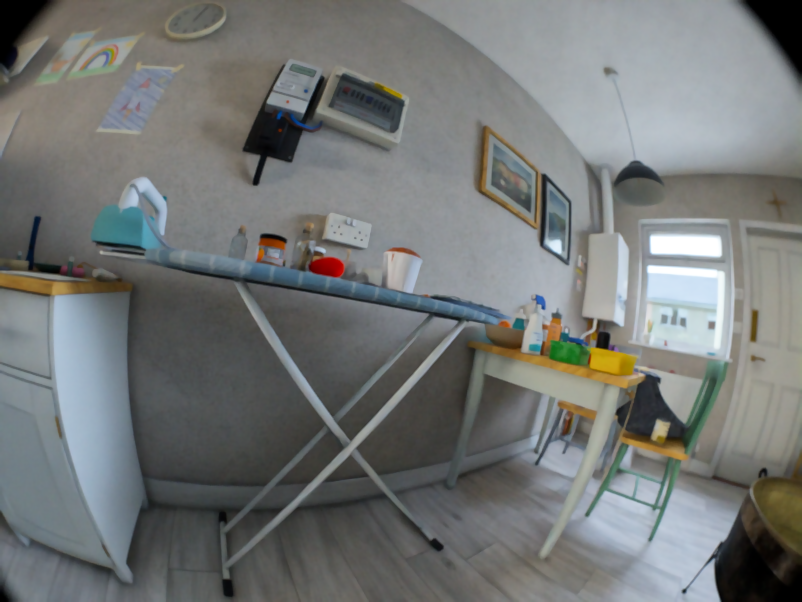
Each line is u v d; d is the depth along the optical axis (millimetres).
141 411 570
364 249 900
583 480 647
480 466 1395
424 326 868
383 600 510
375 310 951
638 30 396
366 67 775
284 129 635
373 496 1036
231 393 730
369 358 963
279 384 808
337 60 712
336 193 821
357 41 726
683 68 406
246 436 763
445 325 1123
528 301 1427
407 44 836
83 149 326
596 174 1939
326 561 630
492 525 900
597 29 555
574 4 469
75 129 273
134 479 481
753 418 677
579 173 1739
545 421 1627
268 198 714
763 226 592
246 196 679
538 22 696
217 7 376
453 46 962
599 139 1466
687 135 846
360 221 835
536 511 984
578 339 1302
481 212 1159
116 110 355
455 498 1096
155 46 333
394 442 1069
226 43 485
